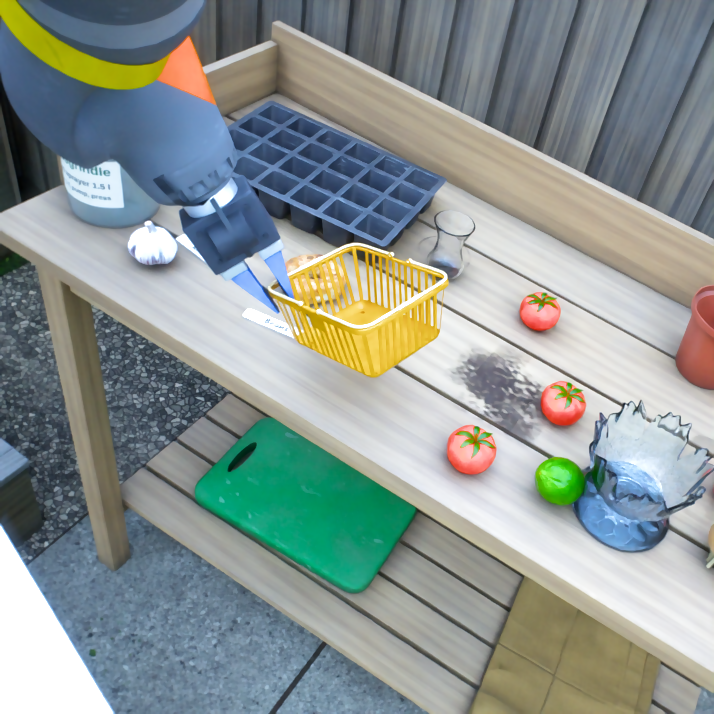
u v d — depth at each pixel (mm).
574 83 1247
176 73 679
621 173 1289
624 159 1274
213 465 1605
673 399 1077
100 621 1517
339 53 1296
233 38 1524
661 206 1290
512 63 1280
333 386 945
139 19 502
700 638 825
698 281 1202
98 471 1362
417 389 975
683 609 845
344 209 1135
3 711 619
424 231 1210
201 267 1034
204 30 1544
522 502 892
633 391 1069
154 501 1503
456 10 1274
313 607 1432
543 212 1266
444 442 926
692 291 1216
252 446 1627
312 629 1405
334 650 1588
